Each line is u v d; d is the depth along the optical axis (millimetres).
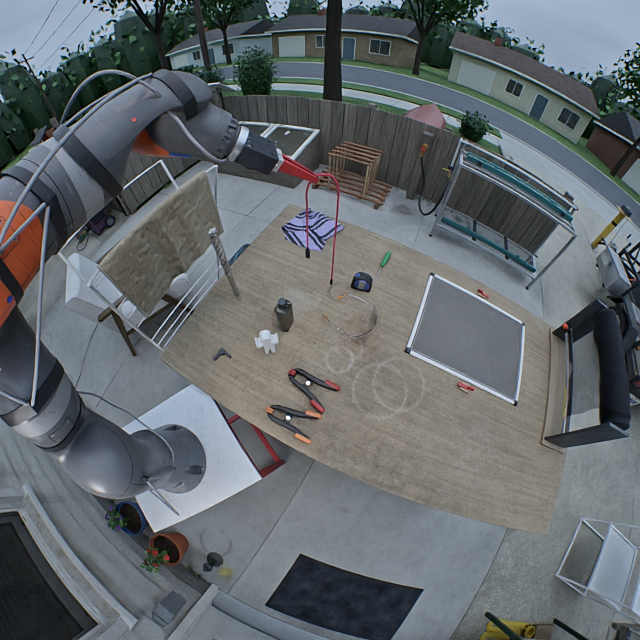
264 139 415
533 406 675
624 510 769
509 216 2049
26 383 182
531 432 630
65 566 422
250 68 3822
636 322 1136
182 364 777
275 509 1229
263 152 381
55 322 1825
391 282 929
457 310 871
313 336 826
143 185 2478
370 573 996
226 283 929
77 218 207
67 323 1820
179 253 832
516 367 748
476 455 621
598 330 529
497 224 2219
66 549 479
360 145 2287
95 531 755
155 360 1672
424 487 590
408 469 621
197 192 775
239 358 790
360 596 907
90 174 189
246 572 1001
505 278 2045
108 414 1450
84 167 178
